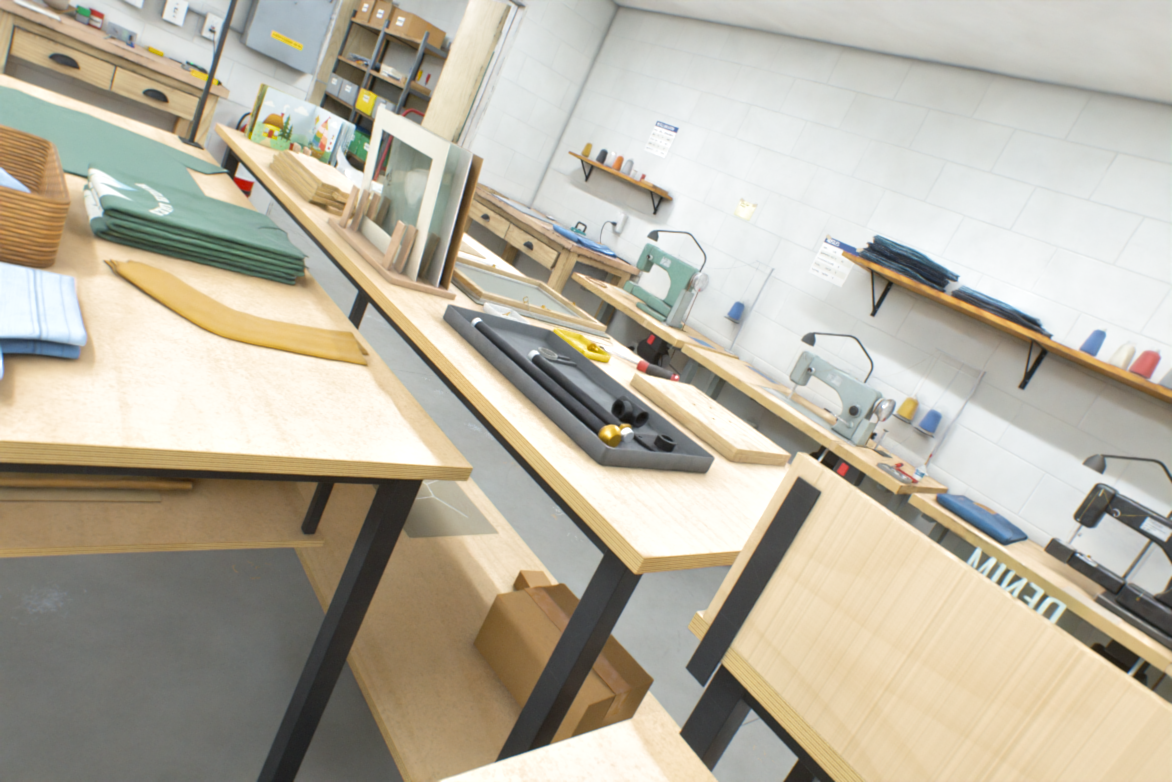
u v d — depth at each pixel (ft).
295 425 2.780
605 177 15.323
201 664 4.740
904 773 2.006
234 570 5.683
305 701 3.399
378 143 4.992
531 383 3.523
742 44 13.206
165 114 11.684
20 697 4.024
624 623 7.564
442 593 5.023
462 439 10.095
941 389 9.808
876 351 10.545
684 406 4.498
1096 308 8.658
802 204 11.804
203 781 4.039
